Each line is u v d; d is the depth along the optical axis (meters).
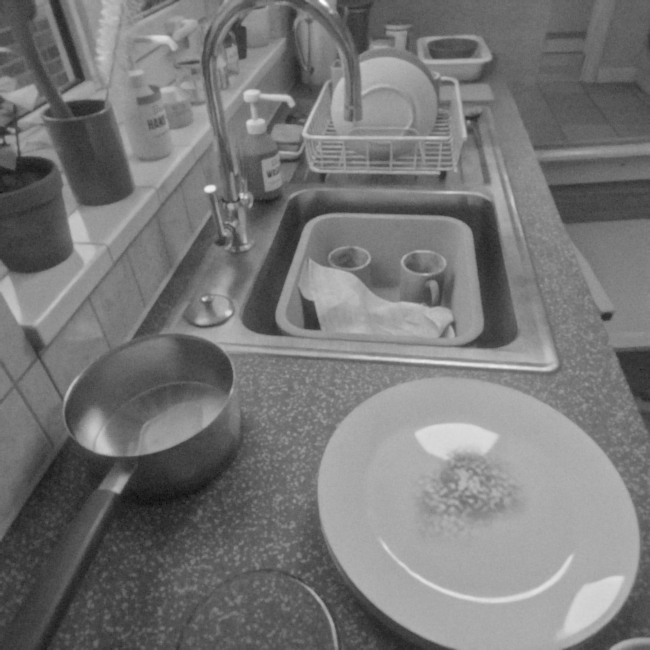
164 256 0.784
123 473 0.449
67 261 0.584
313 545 0.465
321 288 0.882
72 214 0.671
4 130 0.501
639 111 3.752
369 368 0.630
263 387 0.615
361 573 0.407
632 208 1.984
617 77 4.254
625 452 0.524
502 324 0.761
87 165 0.649
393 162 1.052
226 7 0.630
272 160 0.931
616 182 1.912
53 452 0.552
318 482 0.466
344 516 0.447
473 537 0.436
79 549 0.376
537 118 3.760
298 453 0.540
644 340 1.510
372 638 0.406
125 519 0.493
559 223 0.868
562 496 0.461
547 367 0.612
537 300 0.709
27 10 0.537
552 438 0.501
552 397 0.582
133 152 0.795
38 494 0.519
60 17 0.807
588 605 0.384
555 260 0.786
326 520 0.440
